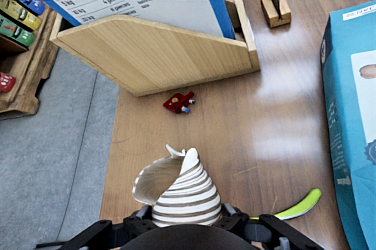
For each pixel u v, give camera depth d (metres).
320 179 0.273
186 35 0.286
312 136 0.300
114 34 0.278
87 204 1.176
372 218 0.183
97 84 1.615
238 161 0.317
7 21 1.828
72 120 1.524
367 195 0.186
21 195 1.358
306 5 0.408
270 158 0.304
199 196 0.191
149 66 0.347
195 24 0.296
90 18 0.275
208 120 0.365
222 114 0.361
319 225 0.254
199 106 0.384
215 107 0.372
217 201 0.201
